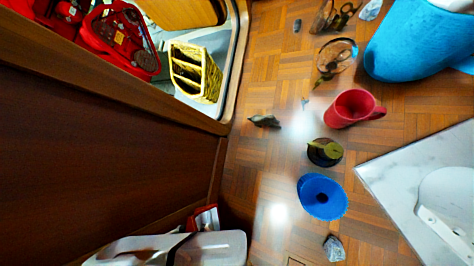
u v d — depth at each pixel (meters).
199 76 0.793
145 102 0.200
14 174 0.113
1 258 0.111
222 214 0.460
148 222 0.242
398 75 0.284
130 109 0.193
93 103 0.155
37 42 0.109
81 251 0.160
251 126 0.471
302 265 0.341
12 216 0.114
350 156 0.339
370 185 0.301
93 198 0.166
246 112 0.489
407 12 0.205
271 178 0.412
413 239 0.259
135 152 0.207
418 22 0.198
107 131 0.171
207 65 0.606
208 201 0.420
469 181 0.209
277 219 0.385
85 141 0.153
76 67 0.132
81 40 0.803
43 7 0.663
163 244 0.162
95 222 0.170
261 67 0.495
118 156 0.186
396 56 0.255
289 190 0.385
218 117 0.492
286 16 0.488
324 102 0.386
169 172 0.273
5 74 0.104
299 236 0.355
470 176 0.215
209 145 0.400
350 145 0.343
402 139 0.303
